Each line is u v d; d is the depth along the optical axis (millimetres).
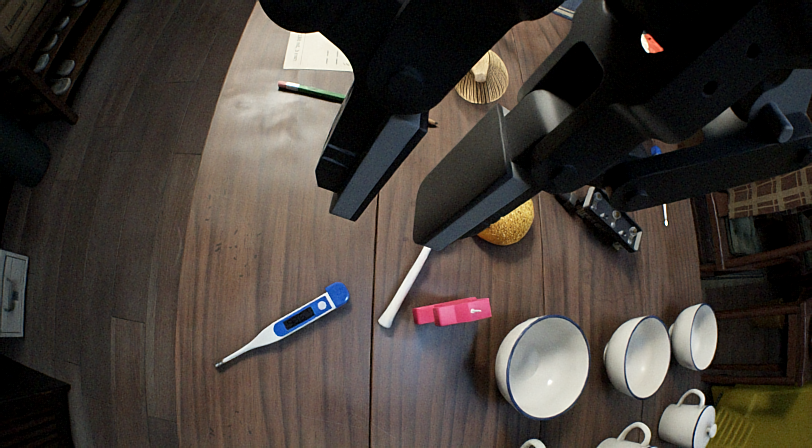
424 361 282
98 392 703
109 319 777
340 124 58
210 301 250
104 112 899
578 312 331
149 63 986
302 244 280
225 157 279
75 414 646
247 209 275
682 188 53
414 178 319
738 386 1089
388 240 299
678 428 292
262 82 305
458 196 73
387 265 294
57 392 577
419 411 270
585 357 265
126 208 868
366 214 300
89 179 841
